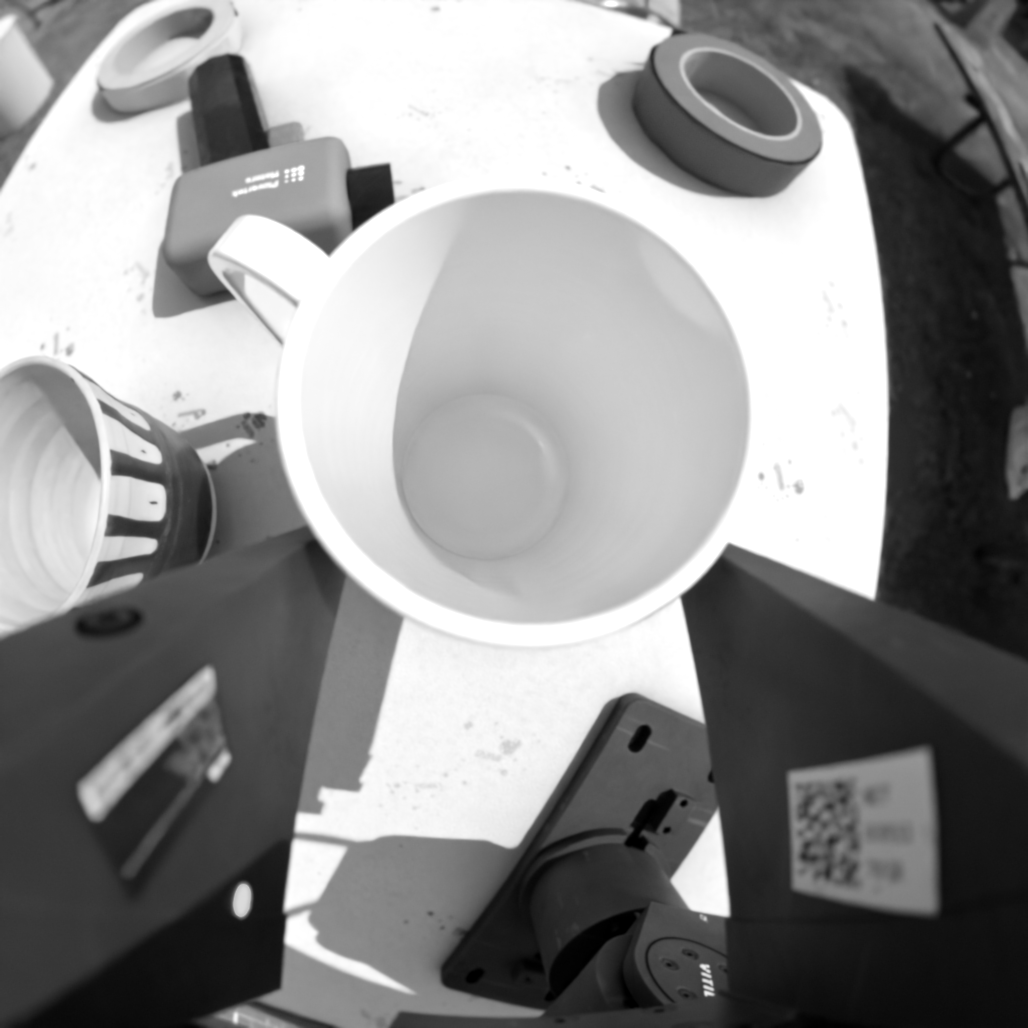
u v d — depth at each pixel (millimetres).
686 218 233
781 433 230
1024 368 1210
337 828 194
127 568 119
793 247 241
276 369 205
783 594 63
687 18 1134
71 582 141
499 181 81
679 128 212
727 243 235
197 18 199
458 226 90
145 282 200
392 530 132
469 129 224
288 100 214
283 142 184
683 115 203
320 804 194
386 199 180
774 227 240
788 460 229
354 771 197
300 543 81
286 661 71
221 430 201
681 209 233
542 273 112
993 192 1123
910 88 1244
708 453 96
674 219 232
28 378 107
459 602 90
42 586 124
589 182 228
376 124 218
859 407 238
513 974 183
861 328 242
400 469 188
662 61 202
